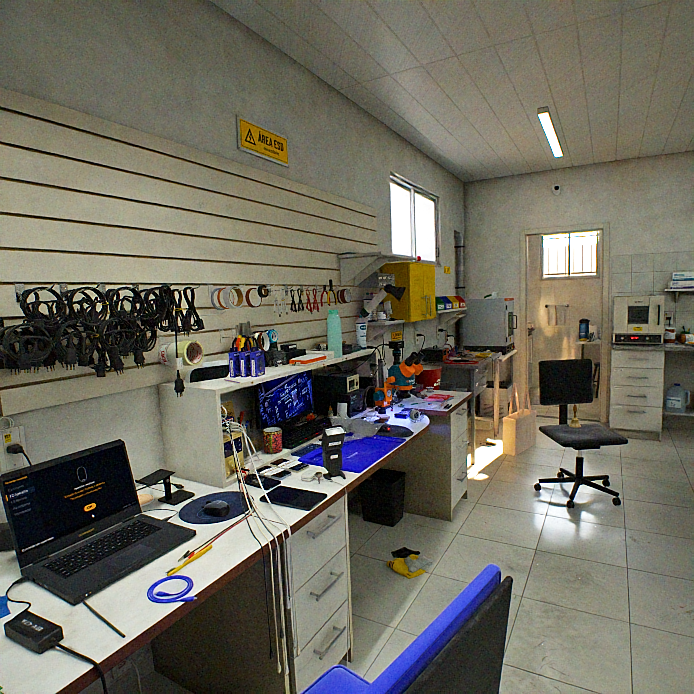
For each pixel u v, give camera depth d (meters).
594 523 2.764
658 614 1.931
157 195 1.714
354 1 1.976
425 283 3.596
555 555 2.443
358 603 2.124
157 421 1.759
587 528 2.707
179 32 1.794
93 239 1.501
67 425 1.455
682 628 1.835
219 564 1.158
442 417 2.830
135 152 1.626
